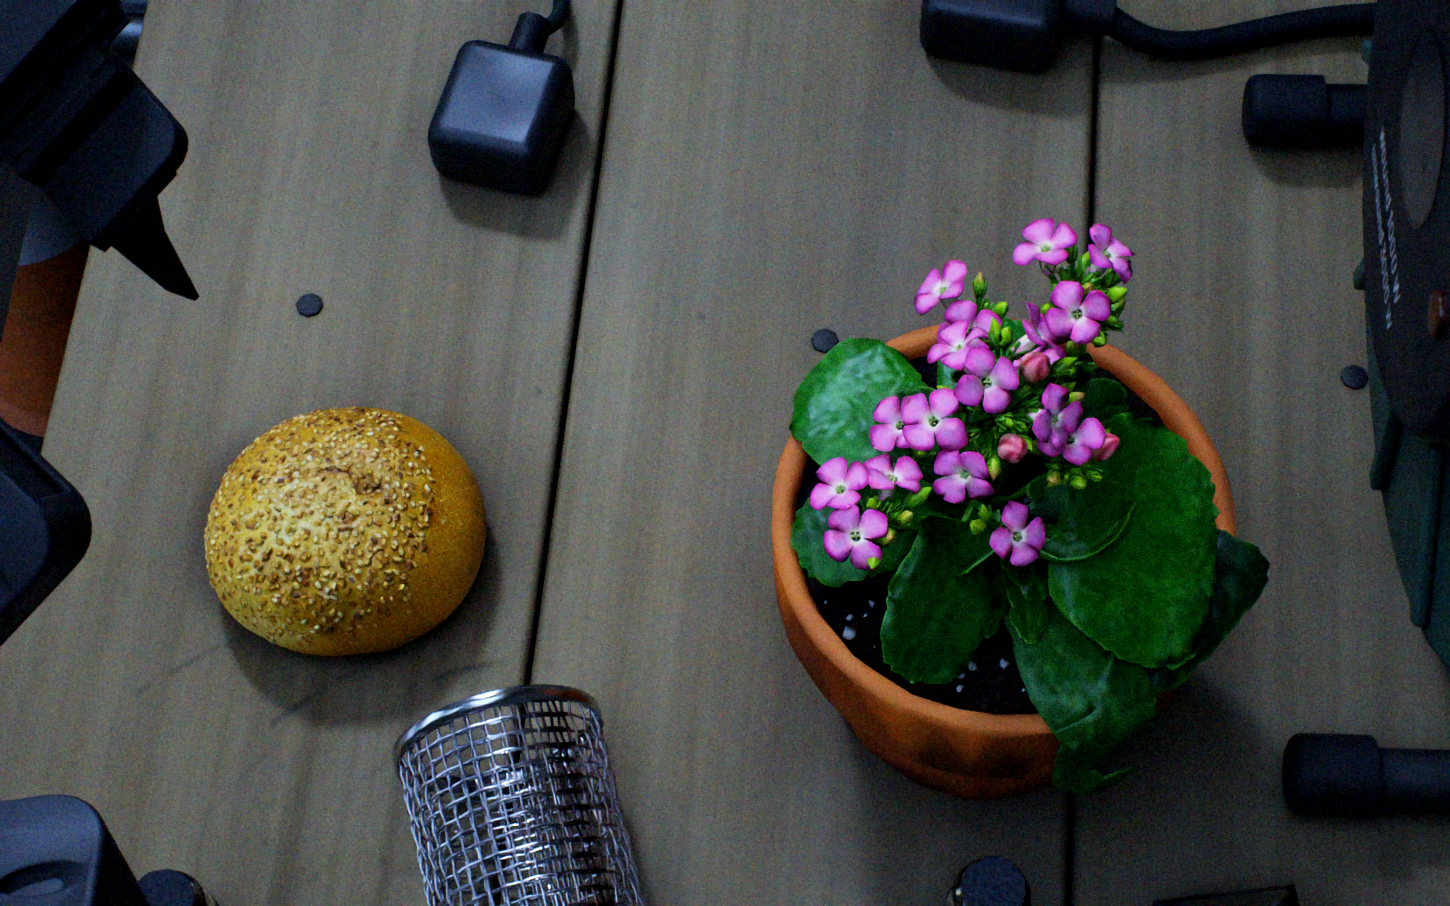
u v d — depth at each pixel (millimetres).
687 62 812
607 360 764
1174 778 701
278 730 714
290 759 710
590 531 739
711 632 724
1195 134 796
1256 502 738
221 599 717
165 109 527
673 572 733
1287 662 716
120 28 526
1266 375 757
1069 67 808
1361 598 724
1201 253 776
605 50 815
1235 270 773
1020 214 784
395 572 702
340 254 783
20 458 477
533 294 775
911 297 772
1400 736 706
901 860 693
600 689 717
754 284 775
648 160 796
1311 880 688
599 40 817
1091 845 693
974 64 809
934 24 793
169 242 573
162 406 761
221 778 708
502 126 774
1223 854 692
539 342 768
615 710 714
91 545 741
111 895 371
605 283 776
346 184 794
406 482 710
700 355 764
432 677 720
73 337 772
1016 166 792
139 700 719
